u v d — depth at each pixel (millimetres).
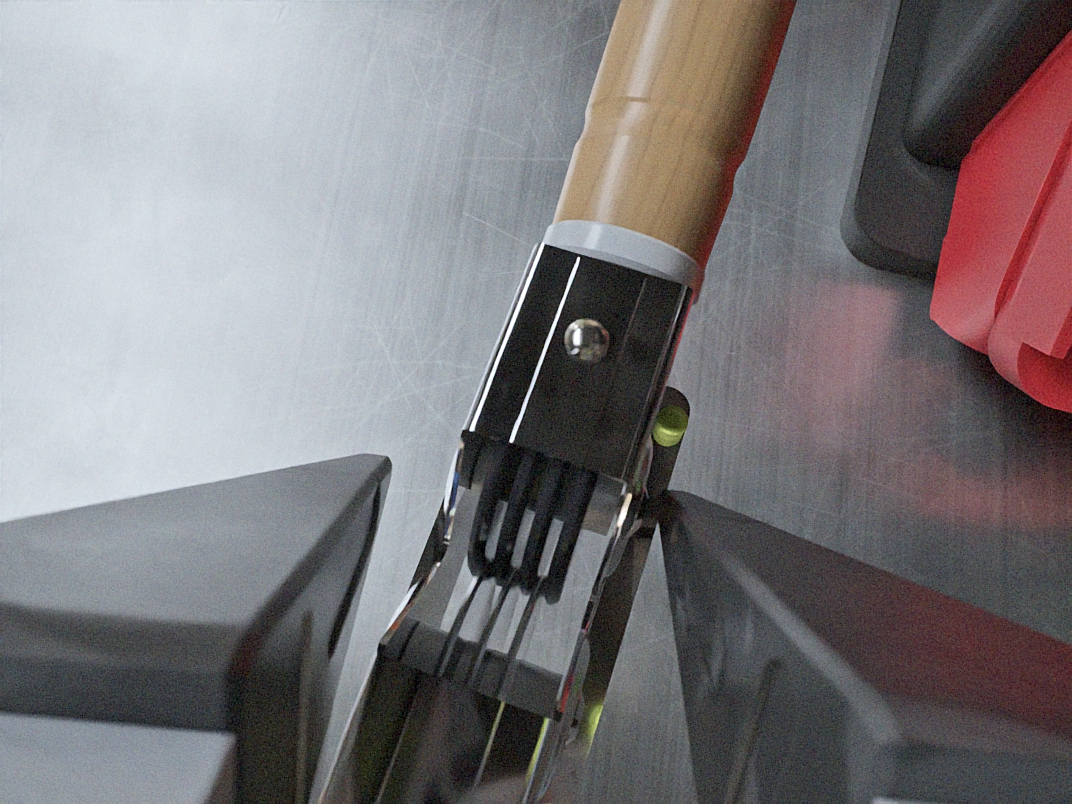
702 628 80
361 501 79
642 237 95
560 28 299
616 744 236
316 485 80
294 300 279
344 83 299
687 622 84
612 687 240
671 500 99
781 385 260
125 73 307
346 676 246
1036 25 197
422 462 261
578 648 90
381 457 100
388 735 78
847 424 255
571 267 94
